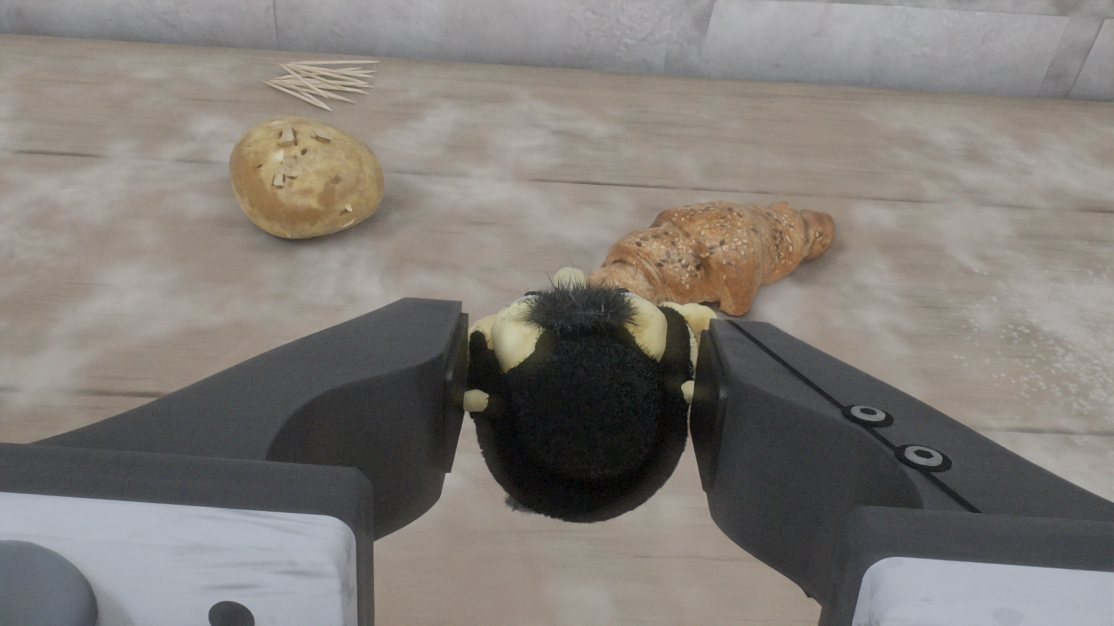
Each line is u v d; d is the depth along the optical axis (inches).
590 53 27.92
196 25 27.12
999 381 18.16
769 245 18.68
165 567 2.26
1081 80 28.71
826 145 25.10
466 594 13.63
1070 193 24.06
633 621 13.49
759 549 4.44
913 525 2.50
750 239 18.36
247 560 2.24
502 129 24.47
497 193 22.04
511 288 19.29
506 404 5.05
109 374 16.54
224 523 2.32
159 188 21.17
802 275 20.40
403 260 19.76
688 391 5.29
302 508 2.40
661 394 5.11
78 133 22.76
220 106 24.31
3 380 16.24
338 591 2.27
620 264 18.38
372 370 4.14
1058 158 25.49
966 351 18.79
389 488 4.37
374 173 19.49
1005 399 17.77
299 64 26.52
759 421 4.27
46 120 23.12
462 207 21.48
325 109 24.60
